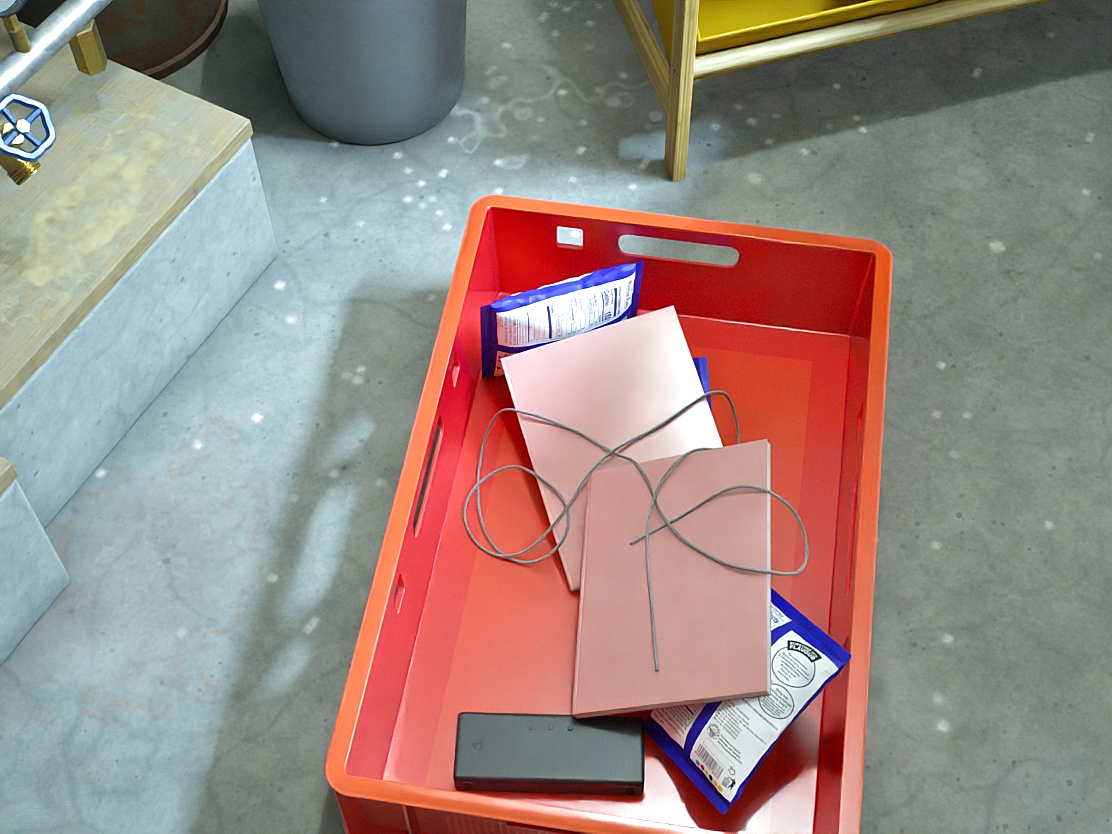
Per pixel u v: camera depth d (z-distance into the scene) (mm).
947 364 1550
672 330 1470
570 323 1463
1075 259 1627
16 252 1380
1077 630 1386
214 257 1513
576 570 1399
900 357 1555
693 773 1270
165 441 1496
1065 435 1503
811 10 1684
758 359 1549
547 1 1847
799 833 1278
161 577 1413
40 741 1325
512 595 1400
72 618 1390
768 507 1325
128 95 1490
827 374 1538
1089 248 1635
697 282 1538
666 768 1309
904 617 1393
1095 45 1808
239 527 1443
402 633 1324
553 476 1429
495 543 1430
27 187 1423
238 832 1281
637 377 1456
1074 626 1389
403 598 1315
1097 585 1412
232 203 1503
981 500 1462
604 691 1295
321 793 1300
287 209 1662
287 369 1544
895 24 1607
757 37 1574
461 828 1239
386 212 1660
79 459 1443
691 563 1322
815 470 1475
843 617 1303
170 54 1763
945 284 1608
